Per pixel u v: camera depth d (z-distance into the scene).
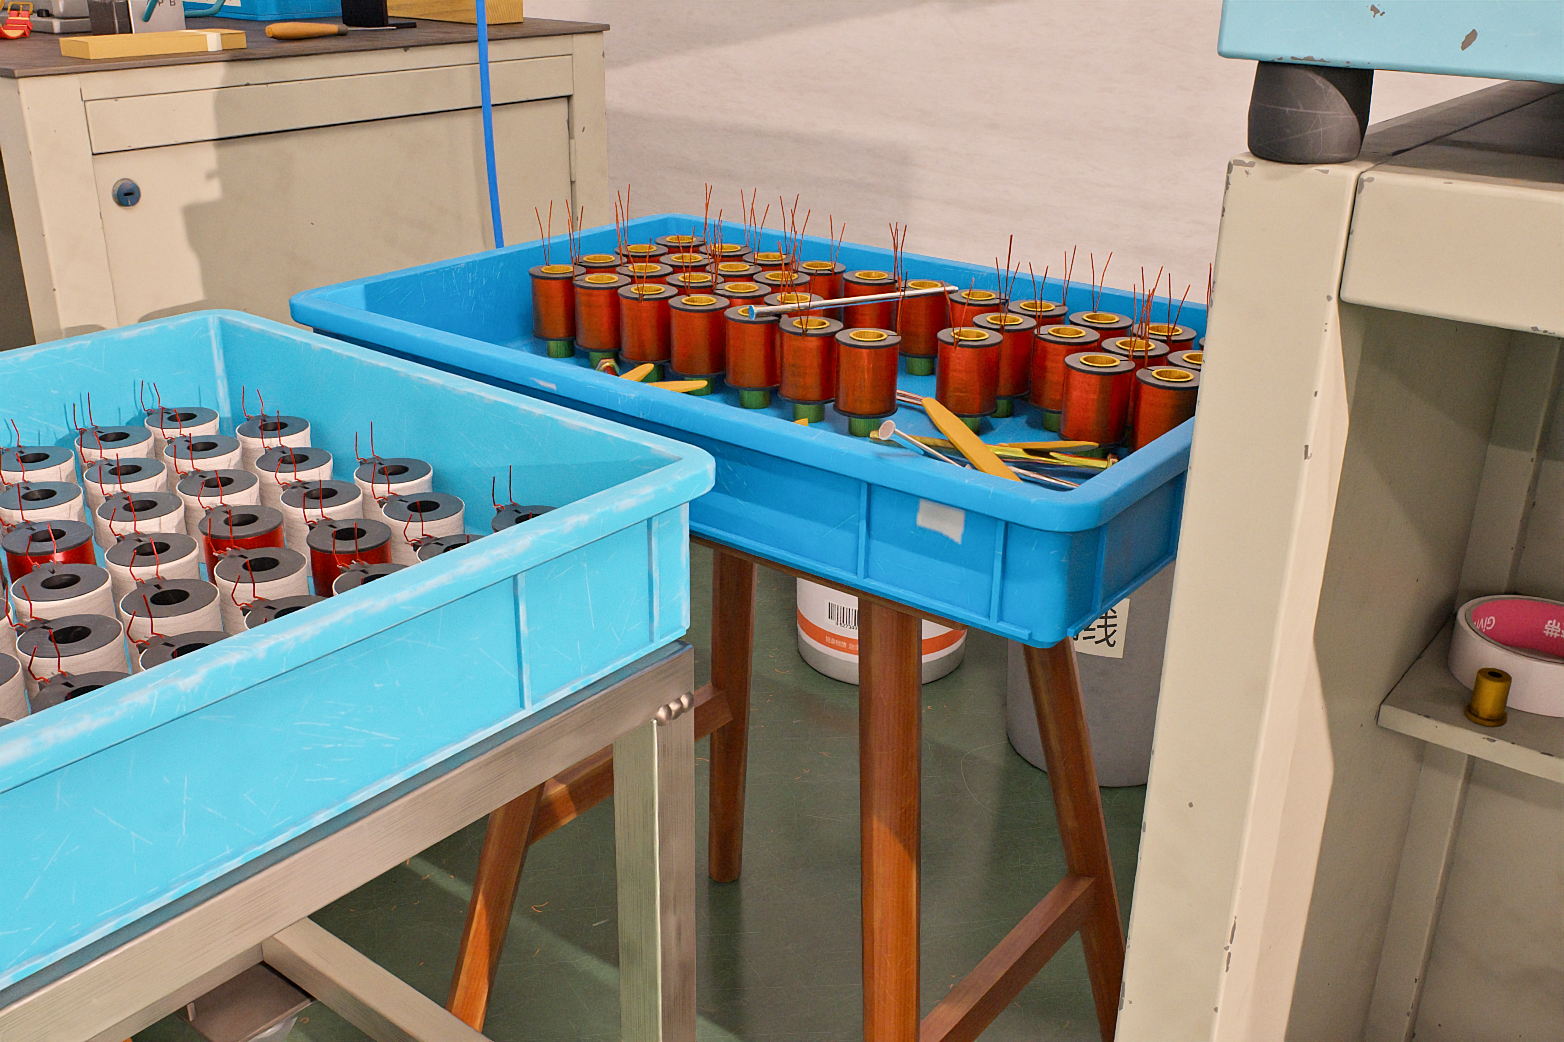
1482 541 0.890
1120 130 1.658
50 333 1.107
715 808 1.317
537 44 1.391
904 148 1.833
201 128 1.143
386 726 0.589
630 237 1.164
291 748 0.554
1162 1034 0.607
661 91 2.040
